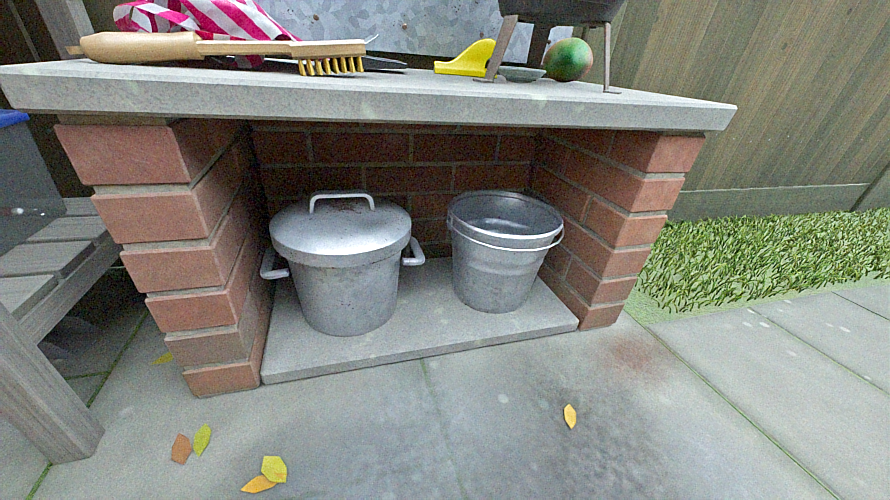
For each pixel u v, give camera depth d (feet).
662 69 3.245
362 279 1.954
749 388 2.257
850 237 4.440
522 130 2.734
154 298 1.498
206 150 1.488
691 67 3.360
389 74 1.863
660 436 1.912
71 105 1.038
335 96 1.223
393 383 2.080
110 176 1.204
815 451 1.905
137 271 1.409
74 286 1.627
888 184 5.489
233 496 1.510
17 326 1.302
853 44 3.776
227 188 1.729
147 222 1.322
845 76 3.968
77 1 1.799
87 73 1.014
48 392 1.407
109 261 1.889
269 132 2.239
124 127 1.144
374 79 1.511
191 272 1.476
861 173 5.132
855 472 1.818
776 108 3.922
